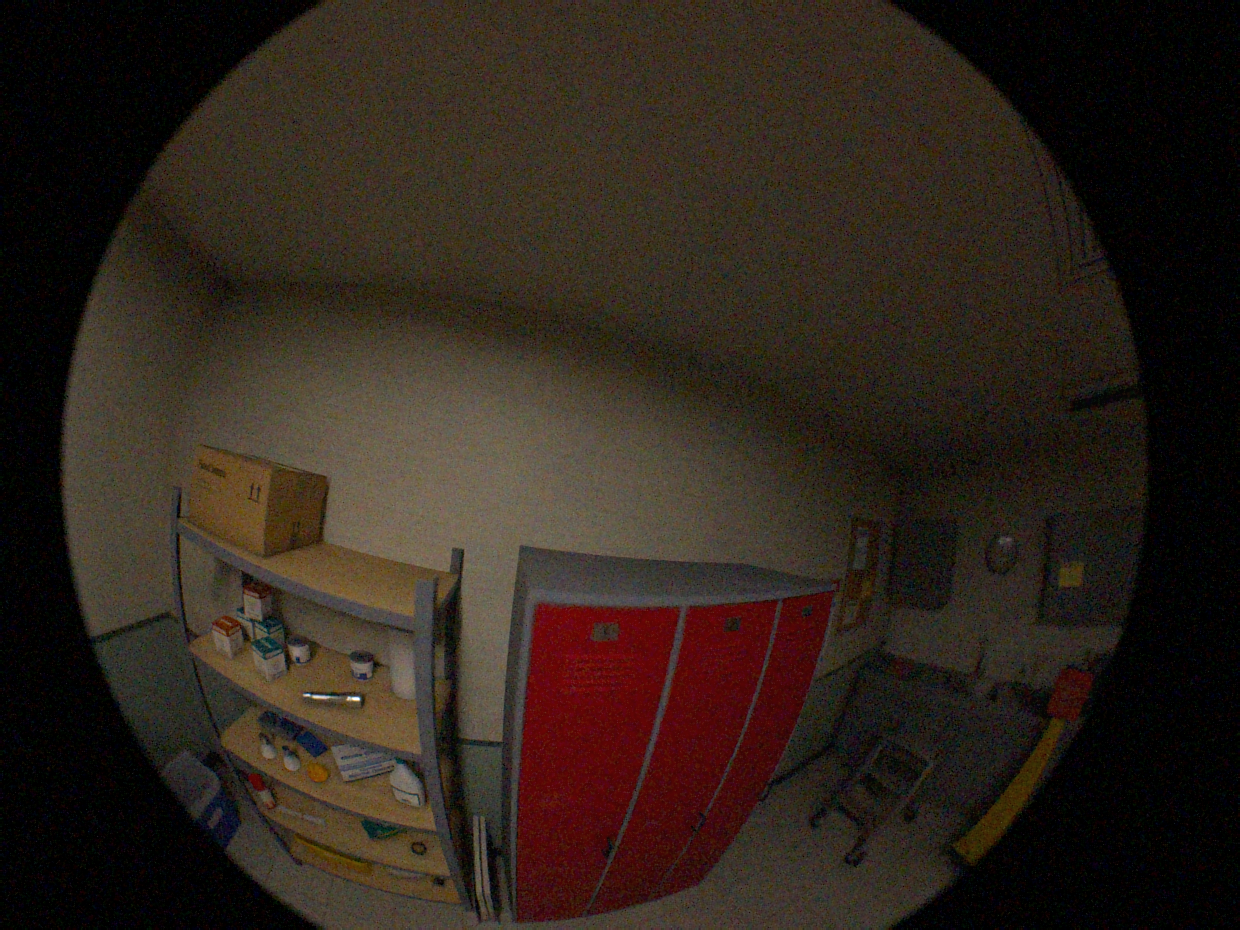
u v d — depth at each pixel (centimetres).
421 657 43.1
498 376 89.4
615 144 35.2
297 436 64.8
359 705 42.9
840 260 47.4
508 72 19.1
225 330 49.8
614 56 17.1
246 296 53.6
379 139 26.1
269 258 46.9
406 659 57.5
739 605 56.2
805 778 110.5
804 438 133.8
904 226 29.5
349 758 40.4
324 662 52.1
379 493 73.9
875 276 46.5
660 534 101.4
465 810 61.8
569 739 41.8
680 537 103.8
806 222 41.8
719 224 50.4
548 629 43.8
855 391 102.0
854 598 141.5
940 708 68.5
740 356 103.2
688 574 76.9
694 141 31.9
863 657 149.2
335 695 40.4
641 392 104.9
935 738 58.8
